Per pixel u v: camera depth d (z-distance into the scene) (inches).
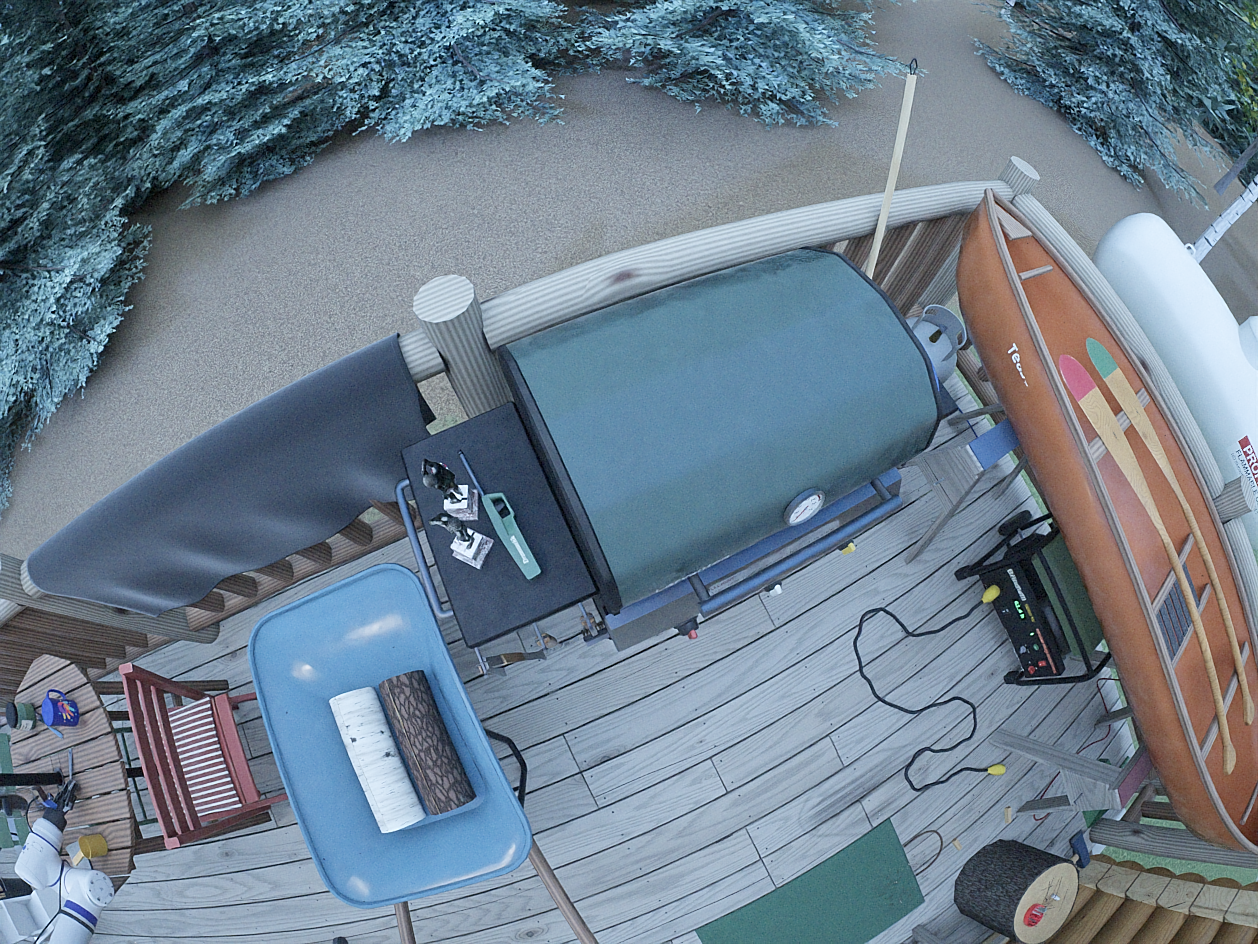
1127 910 28.97
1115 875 37.16
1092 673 41.86
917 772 56.17
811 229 41.98
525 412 27.30
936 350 64.16
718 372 26.68
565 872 52.76
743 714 60.39
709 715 60.44
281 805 53.92
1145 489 32.83
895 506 29.85
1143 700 29.98
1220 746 27.40
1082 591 47.31
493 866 36.11
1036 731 56.60
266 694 40.85
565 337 28.82
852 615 64.79
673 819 56.03
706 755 58.54
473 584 31.72
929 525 69.38
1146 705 29.52
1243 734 24.27
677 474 25.07
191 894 45.68
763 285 29.69
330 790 40.66
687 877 52.41
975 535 68.67
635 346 27.59
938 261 59.83
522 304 37.34
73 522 30.15
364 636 47.23
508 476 34.40
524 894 51.42
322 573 66.83
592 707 60.93
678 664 62.90
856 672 62.01
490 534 32.93
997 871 43.44
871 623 64.31
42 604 31.08
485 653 63.28
